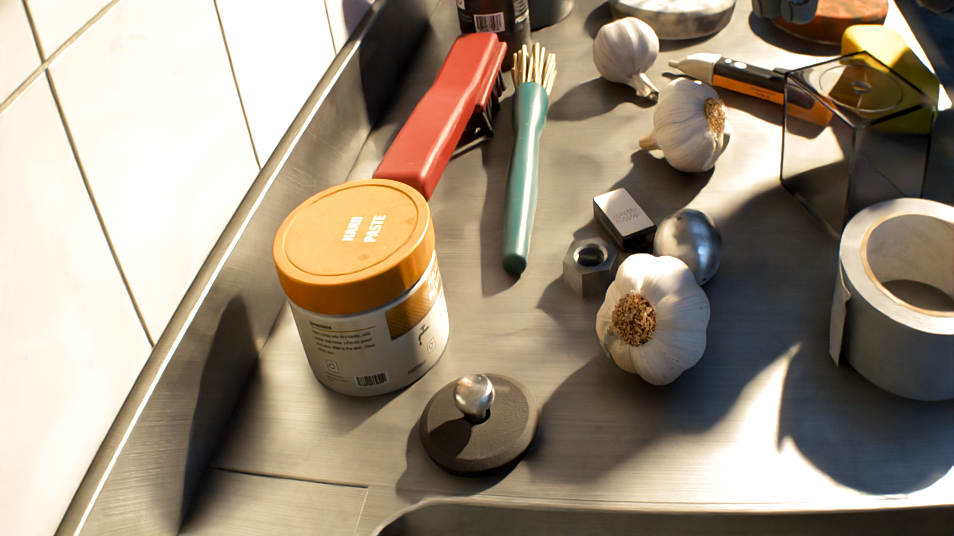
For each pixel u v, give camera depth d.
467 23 0.720
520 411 0.424
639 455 0.403
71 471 0.333
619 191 0.546
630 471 0.396
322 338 0.442
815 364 0.425
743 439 0.398
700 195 0.555
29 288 0.310
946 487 0.346
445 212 0.584
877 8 0.686
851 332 0.411
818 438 0.388
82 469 0.341
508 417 0.421
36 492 0.308
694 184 0.565
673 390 0.431
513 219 0.533
